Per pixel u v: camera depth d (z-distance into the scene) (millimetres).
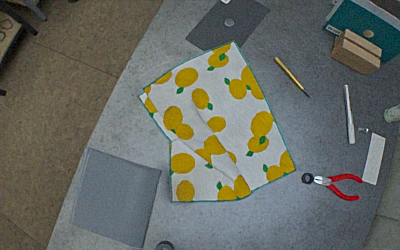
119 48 1493
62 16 1544
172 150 509
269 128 517
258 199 495
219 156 492
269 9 567
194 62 541
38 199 1331
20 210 1315
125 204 484
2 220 1298
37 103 1434
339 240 477
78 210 481
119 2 1555
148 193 479
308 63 545
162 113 515
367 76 542
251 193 486
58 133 1402
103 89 1448
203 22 559
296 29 560
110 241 478
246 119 520
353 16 461
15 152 1379
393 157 559
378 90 536
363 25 467
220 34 553
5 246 1266
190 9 567
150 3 1550
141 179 481
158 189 498
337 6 492
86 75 1464
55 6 1562
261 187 497
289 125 520
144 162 507
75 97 1440
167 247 457
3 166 1362
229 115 522
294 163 505
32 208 1320
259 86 533
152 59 545
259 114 522
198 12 566
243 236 482
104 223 479
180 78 535
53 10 1556
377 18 427
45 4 1569
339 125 521
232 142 512
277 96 531
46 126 1409
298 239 479
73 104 1432
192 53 547
